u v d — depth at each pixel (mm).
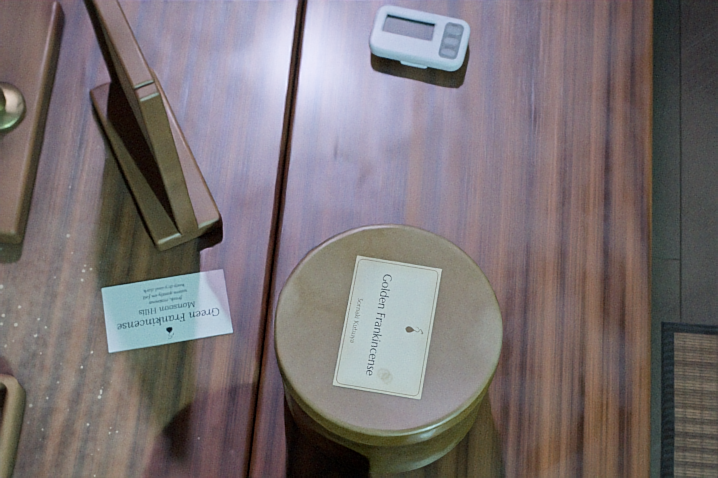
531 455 699
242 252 741
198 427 705
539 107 774
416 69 783
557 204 751
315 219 748
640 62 784
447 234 745
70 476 695
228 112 773
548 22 794
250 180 757
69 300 731
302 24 796
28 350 720
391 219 748
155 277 736
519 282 734
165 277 736
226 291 732
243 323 726
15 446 694
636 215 749
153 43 789
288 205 751
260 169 759
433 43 772
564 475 695
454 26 777
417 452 661
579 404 709
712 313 1714
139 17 796
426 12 797
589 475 695
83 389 712
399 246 651
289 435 703
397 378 626
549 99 775
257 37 791
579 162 761
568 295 731
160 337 721
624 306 729
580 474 695
